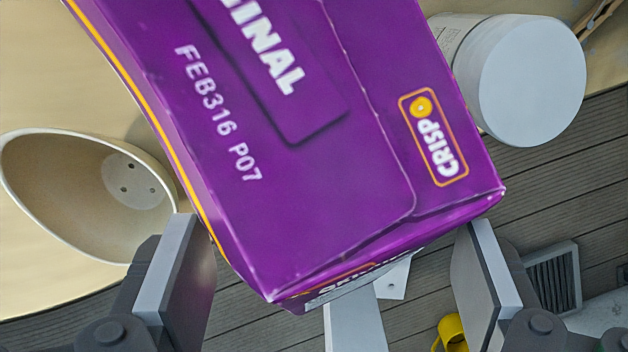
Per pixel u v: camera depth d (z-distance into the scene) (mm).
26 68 343
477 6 360
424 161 99
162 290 88
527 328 92
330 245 95
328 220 94
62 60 341
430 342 1682
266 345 1542
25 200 329
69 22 332
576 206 1453
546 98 234
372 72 95
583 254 1576
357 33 93
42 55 340
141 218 396
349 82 93
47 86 348
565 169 1366
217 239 94
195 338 102
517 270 113
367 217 96
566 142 1313
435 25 324
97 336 75
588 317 1644
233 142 89
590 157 1357
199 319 106
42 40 336
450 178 100
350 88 93
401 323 1600
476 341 111
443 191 100
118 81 347
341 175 94
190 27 85
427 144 99
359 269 99
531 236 1489
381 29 94
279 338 1536
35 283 428
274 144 91
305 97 91
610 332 94
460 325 1554
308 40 90
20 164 324
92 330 78
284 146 91
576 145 1325
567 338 92
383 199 97
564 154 1336
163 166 386
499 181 104
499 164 1317
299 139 92
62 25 333
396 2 94
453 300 1584
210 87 87
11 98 351
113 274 436
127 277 95
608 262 1619
